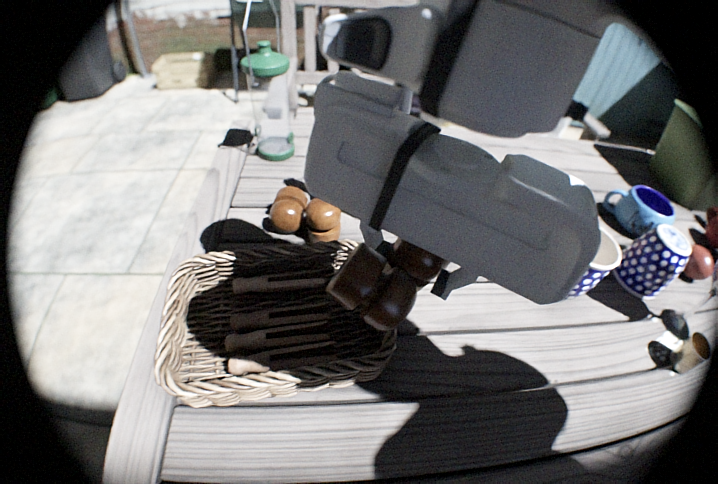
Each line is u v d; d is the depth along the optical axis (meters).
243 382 0.273
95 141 1.884
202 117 2.135
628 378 0.355
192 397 0.266
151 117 2.109
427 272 0.255
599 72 2.163
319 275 0.403
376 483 0.293
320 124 0.200
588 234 0.153
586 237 0.154
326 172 0.220
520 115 0.128
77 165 1.701
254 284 0.370
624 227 0.541
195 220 0.471
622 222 0.538
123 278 1.222
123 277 1.225
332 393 0.325
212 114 2.171
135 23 2.317
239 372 0.305
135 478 0.250
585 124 1.098
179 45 2.542
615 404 0.333
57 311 1.086
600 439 0.306
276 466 0.275
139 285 1.209
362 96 0.192
